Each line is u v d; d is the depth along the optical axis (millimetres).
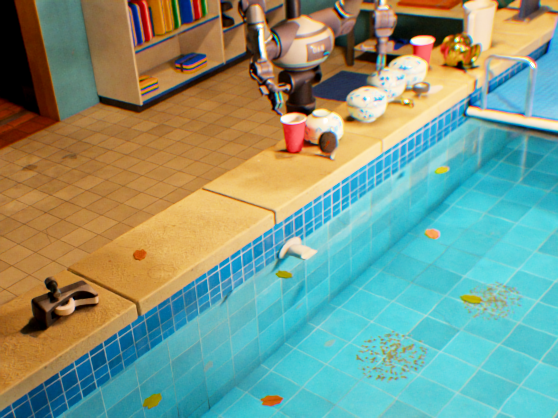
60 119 5514
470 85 2859
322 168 2464
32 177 4810
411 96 2822
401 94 2850
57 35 5274
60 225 4242
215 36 5717
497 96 2942
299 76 2960
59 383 1940
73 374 1963
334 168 2452
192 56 5762
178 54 6056
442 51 2976
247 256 2301
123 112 5477
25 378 1830
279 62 2894
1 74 6624
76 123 5440
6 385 1811
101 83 5566
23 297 2109
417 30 5427
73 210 4365
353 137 2614
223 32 5677
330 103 5058
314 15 2888
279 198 2346
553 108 2787
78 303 2007
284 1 6115
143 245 2240
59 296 1971
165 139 4981
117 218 4210
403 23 5478
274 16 6129
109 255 2223
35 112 5743
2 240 4201
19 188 4708
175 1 5303
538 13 3313
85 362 1979
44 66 5334
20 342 1942
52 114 5541
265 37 2755
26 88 5776
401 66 2836
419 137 2767
